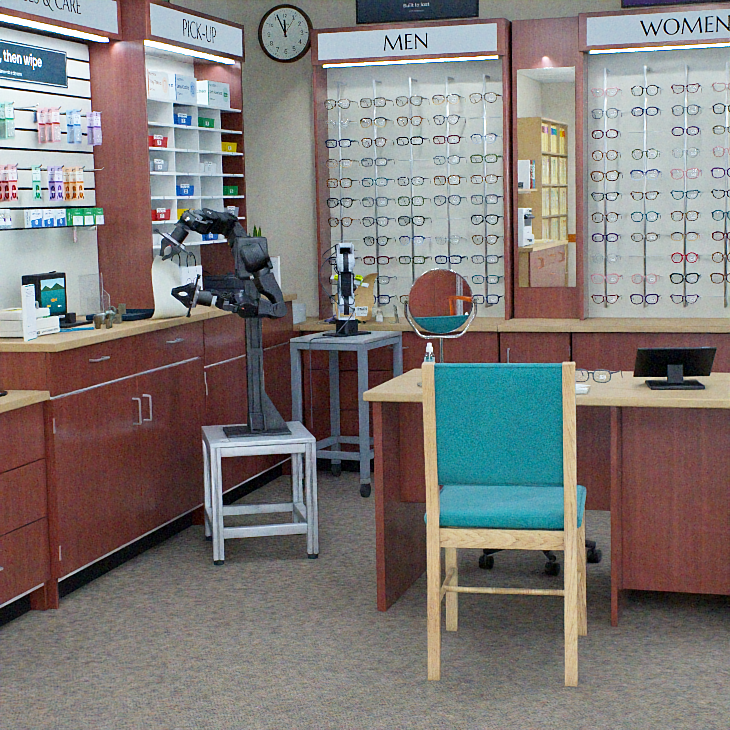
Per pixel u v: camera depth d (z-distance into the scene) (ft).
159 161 20.349
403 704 12.855
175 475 19.031
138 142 19.844
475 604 15.945
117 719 12.653
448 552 14.892
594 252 23.509
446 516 13.420
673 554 15.180
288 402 23.247
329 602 16.152
